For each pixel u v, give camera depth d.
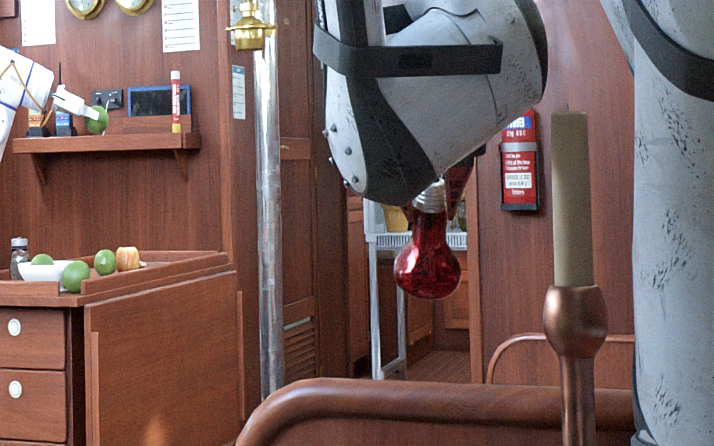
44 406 3.332
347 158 1.080
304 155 6.311
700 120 0.661
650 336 0.715
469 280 4.802
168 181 5.307
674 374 0.698
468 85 1.061
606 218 4.629
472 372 4.786
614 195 4.621
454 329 8.784
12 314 3.378
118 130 5.393
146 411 3.565
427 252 1.343
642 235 0.718
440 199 1.334
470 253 4.803
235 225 5.409
